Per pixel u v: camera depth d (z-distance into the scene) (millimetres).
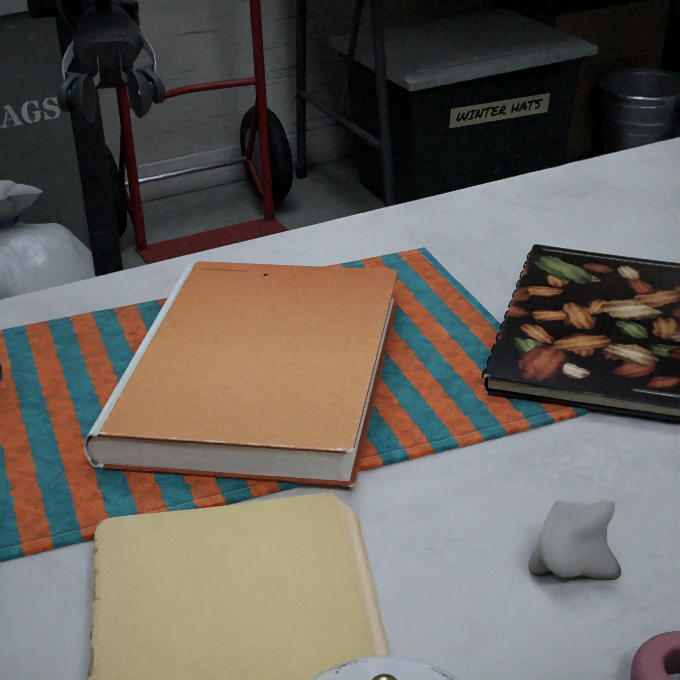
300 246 1115
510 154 2864
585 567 701
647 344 909
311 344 892
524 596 700
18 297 1047
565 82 2826
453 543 743
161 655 648
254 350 887
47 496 792
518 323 936
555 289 987
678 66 3419
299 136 3070
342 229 1144
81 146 1527
